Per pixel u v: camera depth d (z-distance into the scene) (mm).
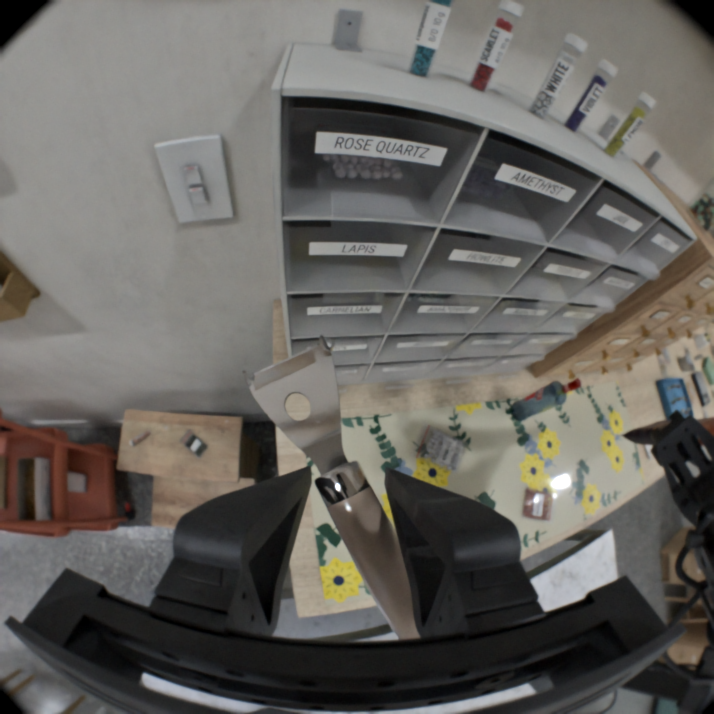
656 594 1158
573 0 92
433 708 322
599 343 399
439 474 436
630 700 757
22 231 216
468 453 458
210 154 236
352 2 125
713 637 64
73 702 425
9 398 658
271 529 79
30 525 417
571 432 510
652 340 429
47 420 955
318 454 132
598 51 134
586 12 99
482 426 481
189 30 118
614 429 536
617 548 1287
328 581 348
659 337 424
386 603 100
